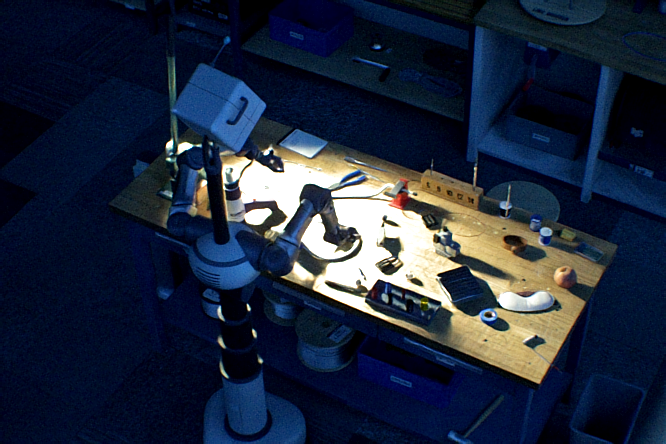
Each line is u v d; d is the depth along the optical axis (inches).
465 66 236.75
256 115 130.99
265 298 192.24
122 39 266.20
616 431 174.93
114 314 201.07
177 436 181.07
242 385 159.36
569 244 161.47
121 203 170.52
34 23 273.38
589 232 213.33
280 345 184.46
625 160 209.65
